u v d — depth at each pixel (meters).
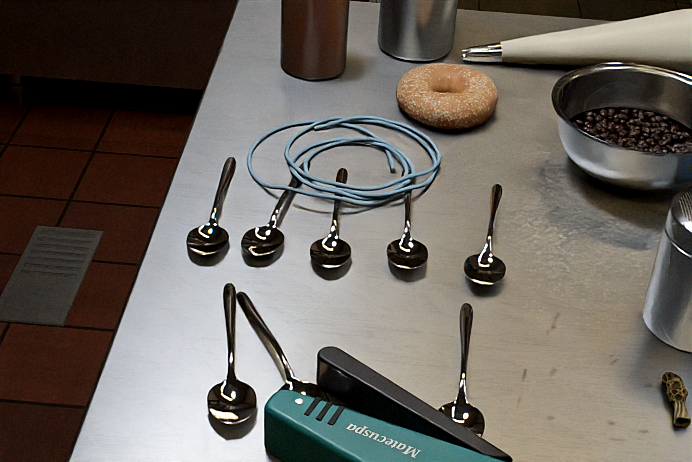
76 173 2.467
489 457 0.586
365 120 0.927
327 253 0.778
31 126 2.618
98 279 2.171
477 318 0.732
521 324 0.729
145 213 2.358
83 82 2.802
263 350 0.696
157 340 0.698
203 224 0.801
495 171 0.879
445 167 0.880
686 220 0.678
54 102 2.714
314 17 0.947
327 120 0.920
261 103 0.947
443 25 1.007
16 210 2.342
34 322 2.056
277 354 0.693
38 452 1.804
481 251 0.792
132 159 2.525
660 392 0.683
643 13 3.317
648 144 0.877
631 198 0.857
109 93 2.764
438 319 0.729
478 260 0.776
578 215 0.835
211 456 0.623
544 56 1.014
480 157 0.895
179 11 2.415
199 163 0.866
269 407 0.608
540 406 0.668
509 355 0.704
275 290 0.744
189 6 2.407
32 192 2.399
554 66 1.024
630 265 0.787
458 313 0.735
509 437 0.646
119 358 0.683
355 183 0.855
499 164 0.887
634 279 0.774
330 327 0.717
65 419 1.866
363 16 1.097
